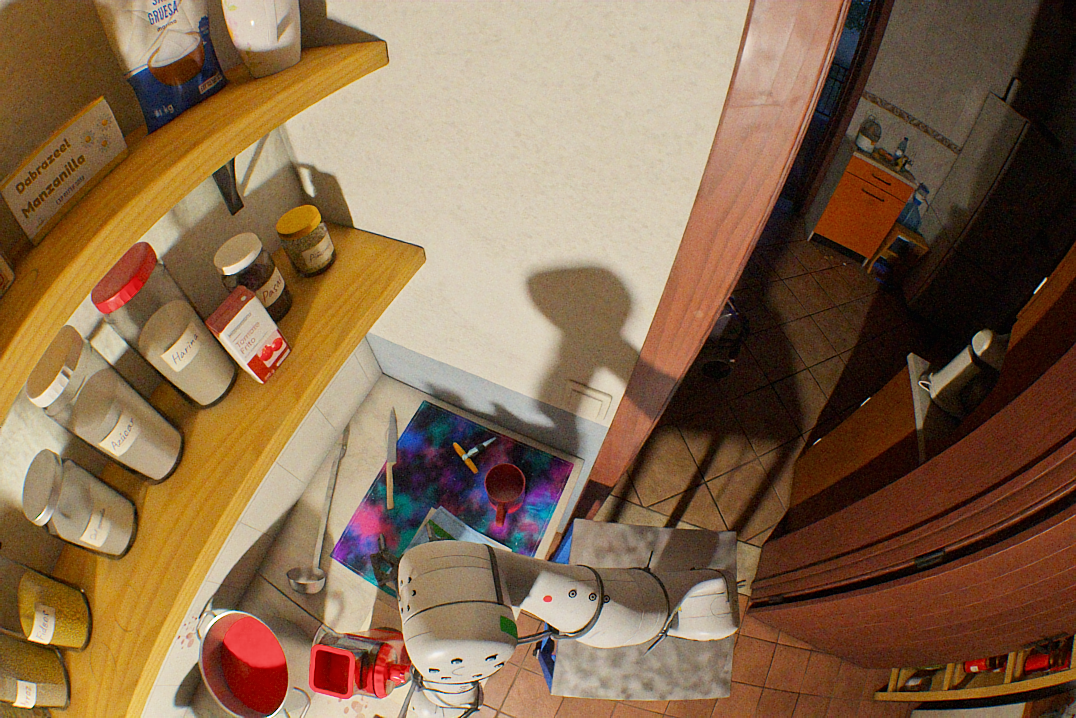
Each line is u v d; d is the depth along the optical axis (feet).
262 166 1.648
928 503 2.278
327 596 2.397
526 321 2.059
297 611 2.306
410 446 3.078
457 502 2.846
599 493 3.395
